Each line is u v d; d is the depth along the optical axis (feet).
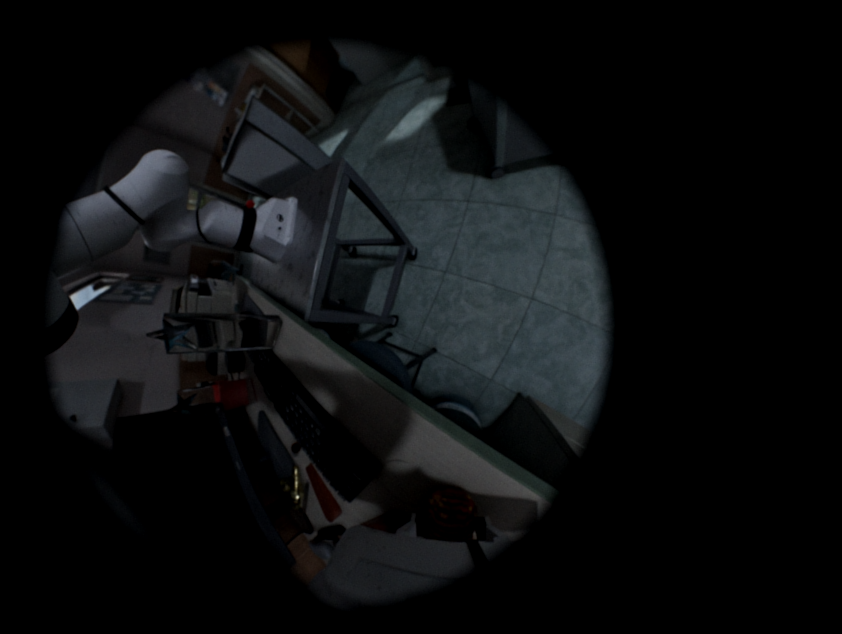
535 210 1.349
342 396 0.806
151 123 3.812
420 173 2.493
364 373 0.718
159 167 0.594
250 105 2.013
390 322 2.646
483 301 1.982
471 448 0.403
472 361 2.080
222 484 0.958
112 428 1.155
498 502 0.302
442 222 2.332
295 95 3.194
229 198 8.912
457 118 1.791
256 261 2.115
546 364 1.372
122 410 1.431
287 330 1.188
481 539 0.245
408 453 0.552
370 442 0.679
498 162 1.361
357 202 3.591
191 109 3.556
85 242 0.440
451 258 2.282
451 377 2.284
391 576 0.197
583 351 1.033
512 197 1.535
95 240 0.481
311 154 3.254
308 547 1.004
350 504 0.740
